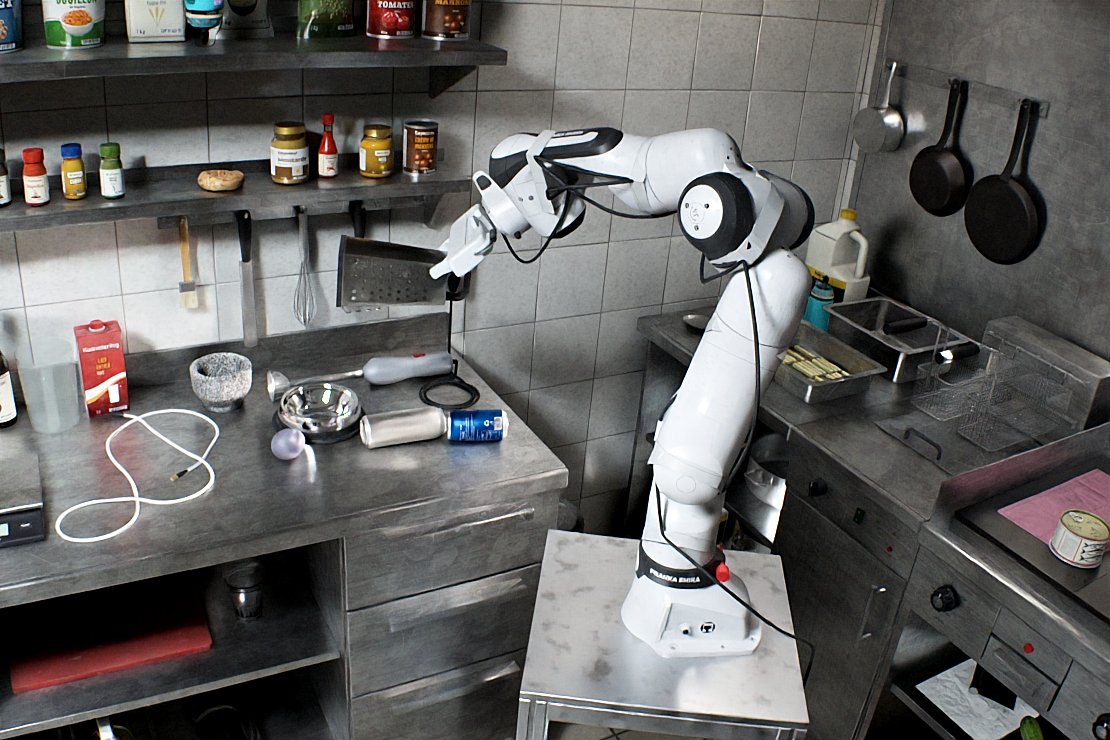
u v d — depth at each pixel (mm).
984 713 1951
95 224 1861
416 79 2081
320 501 1719
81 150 1717
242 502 1690
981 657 1757
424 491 1782
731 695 1355
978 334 2514
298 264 2124
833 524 2088
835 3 2568
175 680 1760
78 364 1941
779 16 2493
